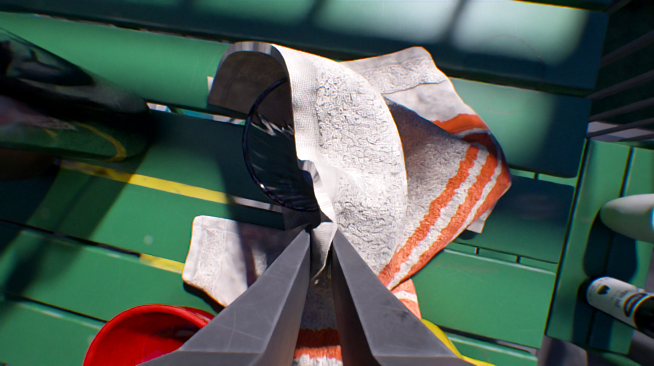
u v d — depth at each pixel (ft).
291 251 0.261
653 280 2.424
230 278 0.676
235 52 0.462
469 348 0.660
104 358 0.592
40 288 0.781
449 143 0.543
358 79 0.347
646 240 1.194
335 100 0.337
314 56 0.354
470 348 0.660
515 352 0.655
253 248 0.575
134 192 0.753
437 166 0.550
